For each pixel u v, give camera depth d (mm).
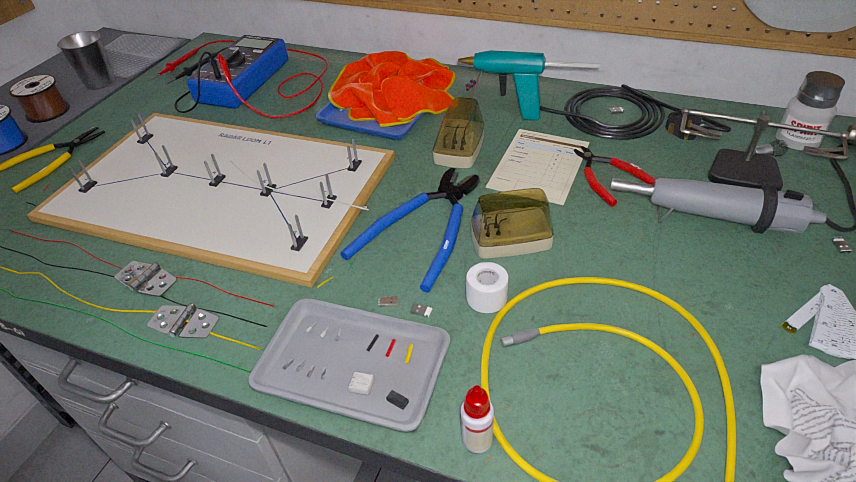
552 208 730
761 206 650
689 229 690
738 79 880
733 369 549
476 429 470
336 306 613
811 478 464
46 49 1187
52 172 845
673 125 809
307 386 557
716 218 678
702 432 500
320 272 666
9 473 1301
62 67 1140
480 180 779
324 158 814
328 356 581
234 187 776
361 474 1269
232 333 612
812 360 517
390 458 506
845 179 733
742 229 685
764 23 803
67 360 776
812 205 640
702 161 784
